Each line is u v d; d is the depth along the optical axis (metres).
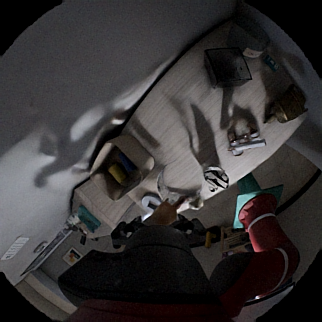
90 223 0.526
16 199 0.112
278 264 0.060
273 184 0.856
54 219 0.434
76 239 2.274
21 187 0.121
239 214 0.387
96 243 2.578
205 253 1.426
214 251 1.329
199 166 0.324
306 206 0.402
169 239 0.086
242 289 0.068
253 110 0.197
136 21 0.065
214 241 1.503
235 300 0.054
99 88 0.155
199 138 0.290
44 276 0.771
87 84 0.127
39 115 0.092
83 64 0.090
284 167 0.723
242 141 0.244
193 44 0.184
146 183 0.431
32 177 0.146
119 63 0.134
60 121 0.139
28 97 0.058
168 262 0.050
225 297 0.073
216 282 0.120
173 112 0.286
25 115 0.069
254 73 0.147
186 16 0.074
